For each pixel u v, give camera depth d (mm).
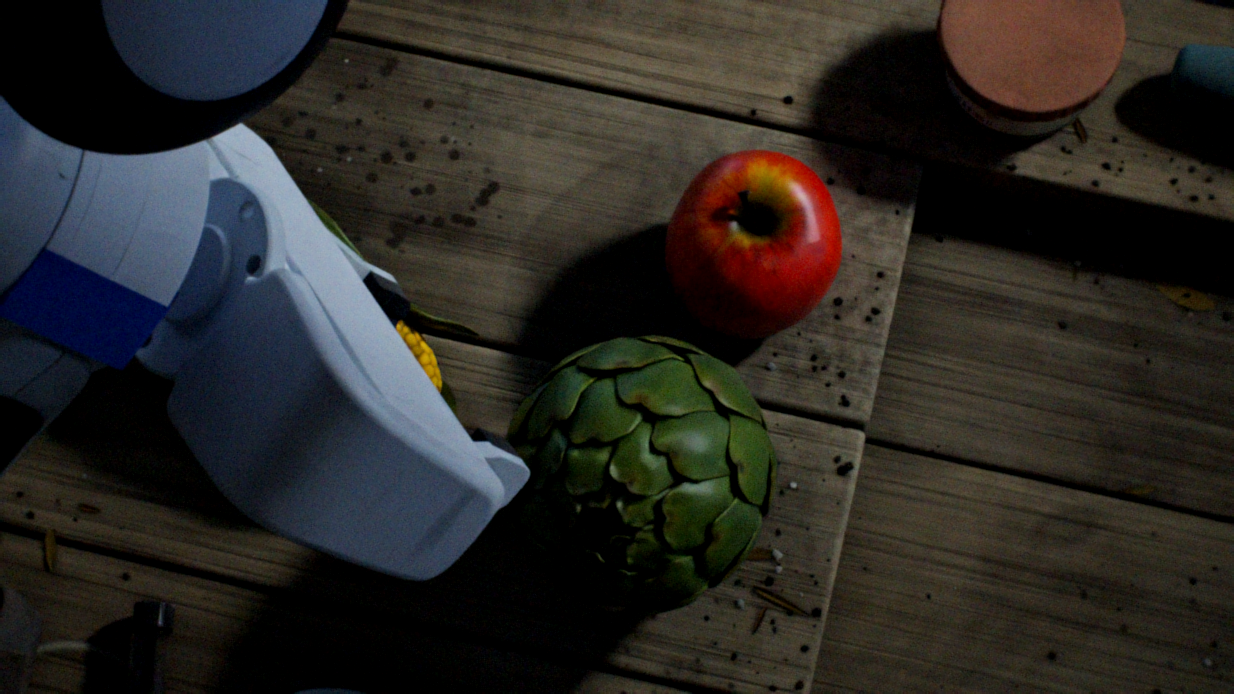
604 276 1046
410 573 786
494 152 1062
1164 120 1059
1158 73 1065
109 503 1024
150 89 626
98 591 1014
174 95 630
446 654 1004
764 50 1071
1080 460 1051
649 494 916
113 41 616
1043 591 1036
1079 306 1069
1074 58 1020
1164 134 1057
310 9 641
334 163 1062
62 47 616
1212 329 1065
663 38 1074
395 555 780
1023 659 1029
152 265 751
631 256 1048
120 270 745
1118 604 1034
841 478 1020
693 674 1000
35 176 721
